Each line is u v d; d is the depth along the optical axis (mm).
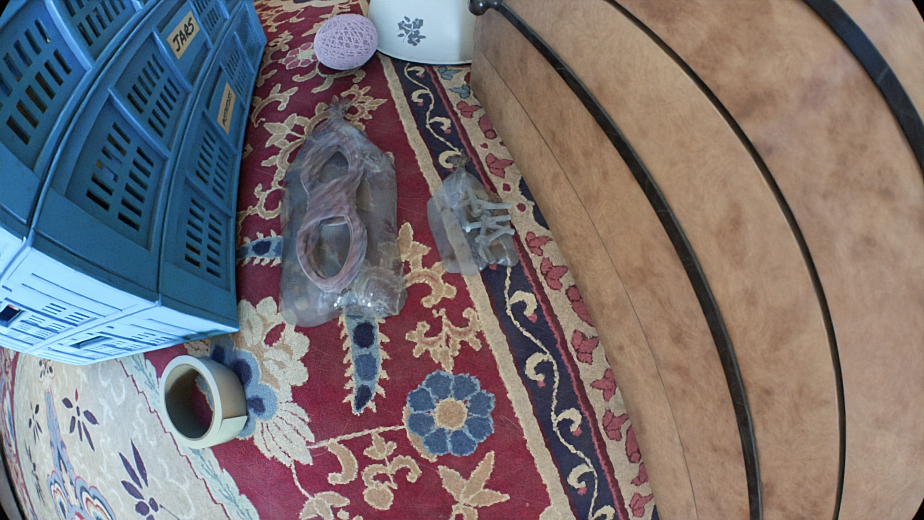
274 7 548
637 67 152
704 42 100
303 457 252
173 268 190
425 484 255
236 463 237
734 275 135
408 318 312
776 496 90
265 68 444
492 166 384
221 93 298
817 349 81
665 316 204
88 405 207
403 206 356
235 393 251
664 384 218
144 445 216
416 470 260
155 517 176
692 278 165
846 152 51
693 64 114
